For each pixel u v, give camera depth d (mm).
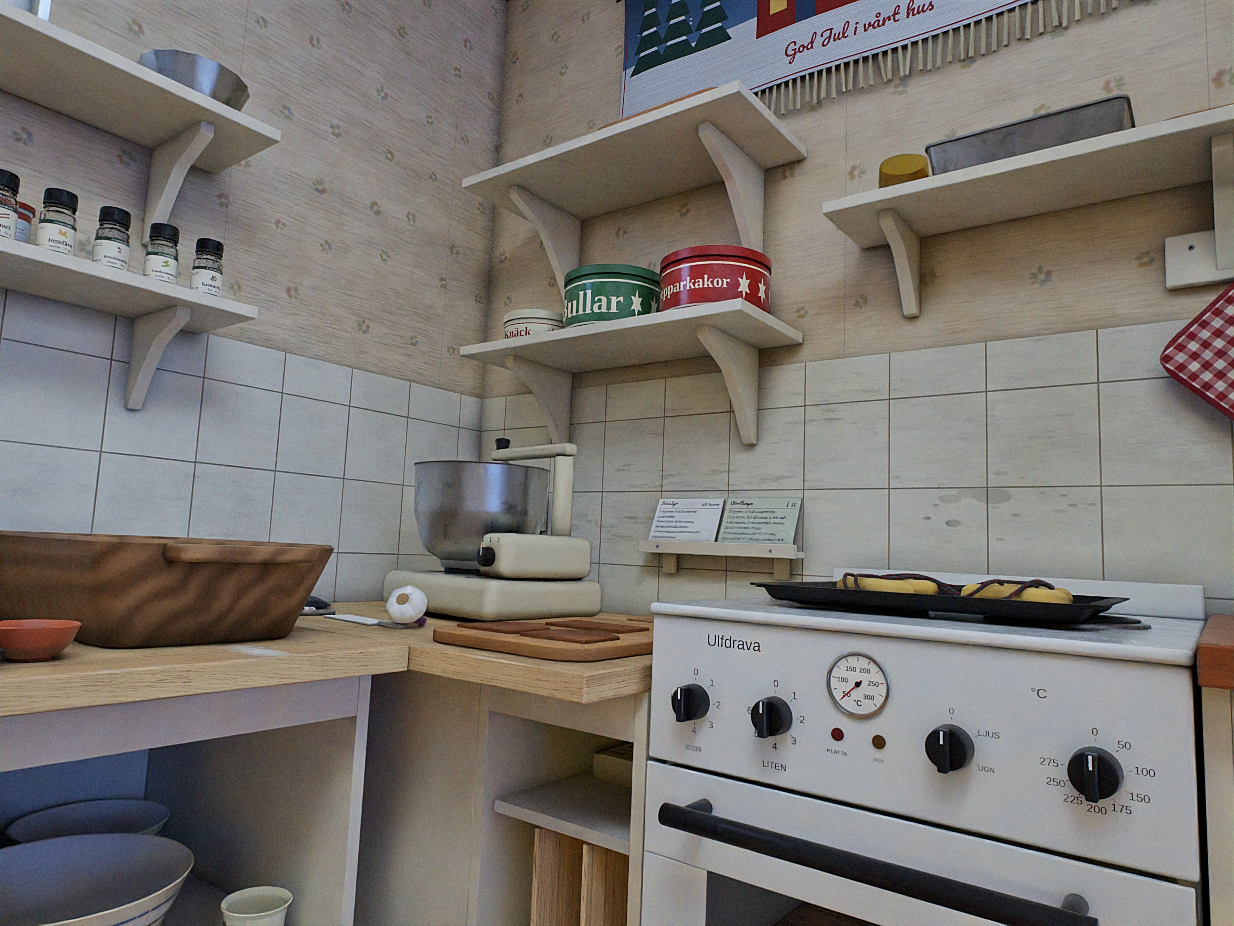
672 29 1735
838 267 1457
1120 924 622
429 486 1425
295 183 1604
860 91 1471
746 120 1396
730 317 1330
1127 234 1186
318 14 1659
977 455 1269
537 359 1688
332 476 1639
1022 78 1301
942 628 730
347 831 1000
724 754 848
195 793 1230
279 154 1579
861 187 1448
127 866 1026
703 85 1675
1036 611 778
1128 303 1175
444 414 1881
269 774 1117
